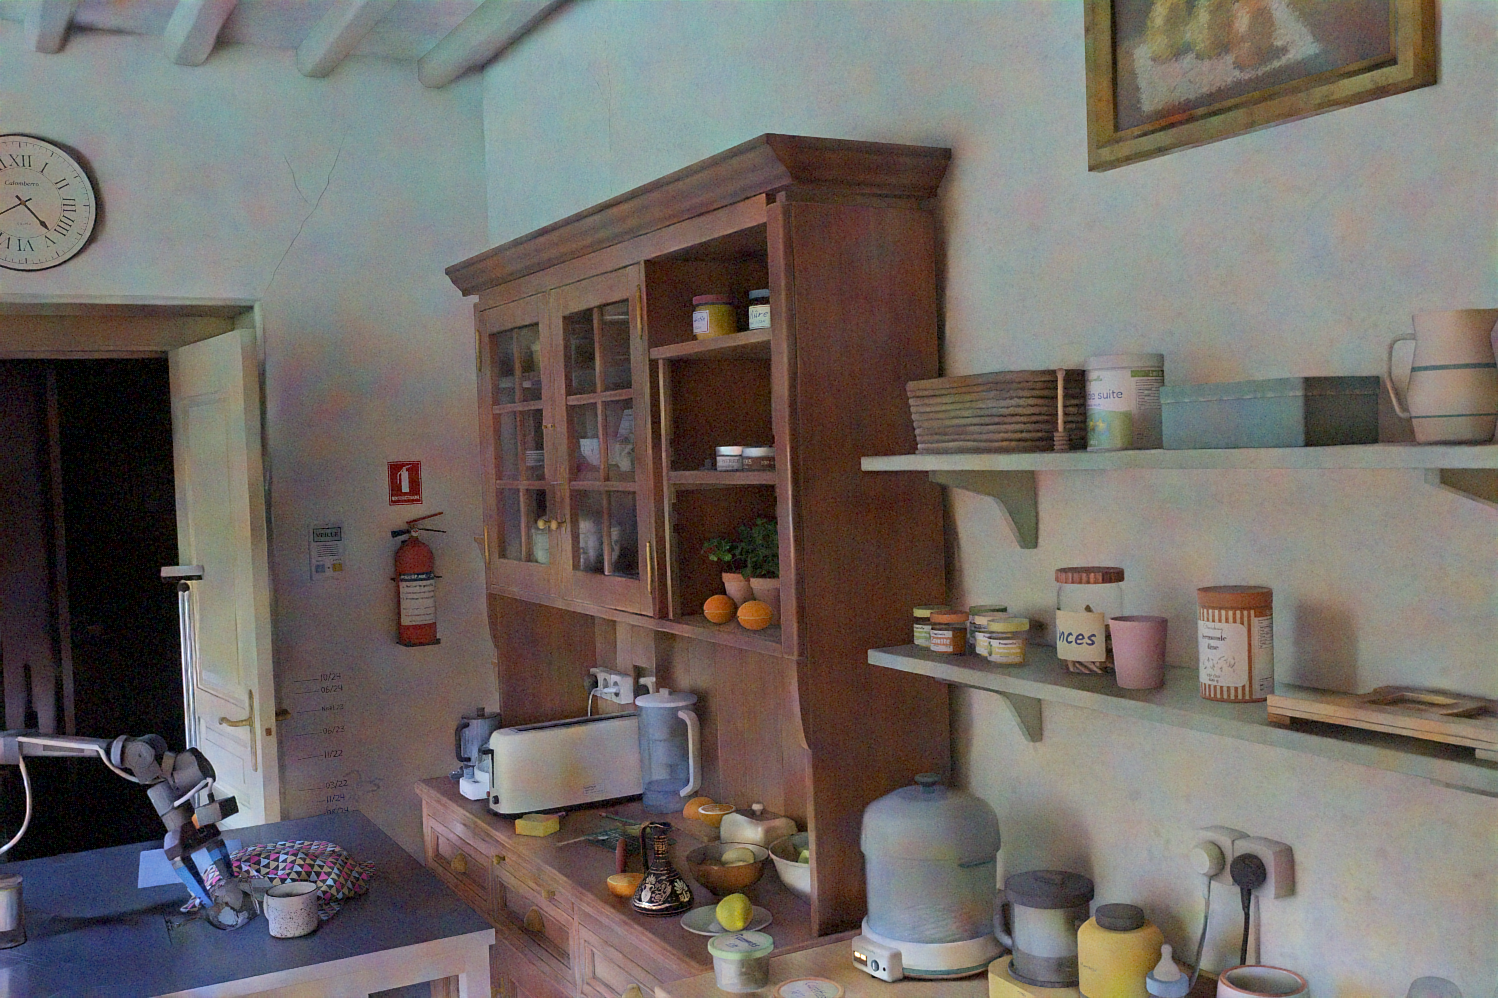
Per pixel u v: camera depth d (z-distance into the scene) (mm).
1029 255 2188
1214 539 1894
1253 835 1862
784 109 2796
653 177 3324
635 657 3455
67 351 4127
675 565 2672
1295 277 1759
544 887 2743
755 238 2601
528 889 2829
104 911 2775
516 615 3565
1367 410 1601
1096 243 2059
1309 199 1735
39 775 6081
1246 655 1675
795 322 2227
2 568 6157
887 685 2320
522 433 3290
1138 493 2012
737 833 2737
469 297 4327
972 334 2319
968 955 2051
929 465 2054
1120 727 2067
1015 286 2220
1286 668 1802
